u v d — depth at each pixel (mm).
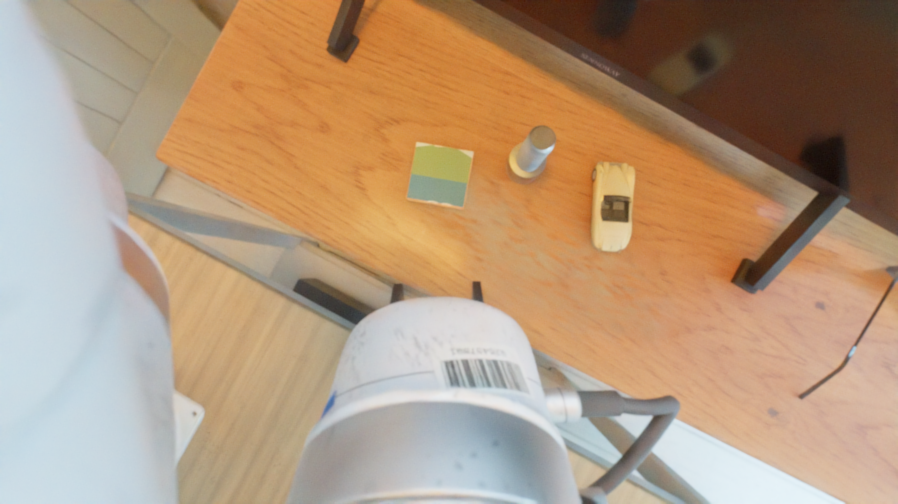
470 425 78
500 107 310
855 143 208
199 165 309
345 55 307
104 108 835
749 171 305
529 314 300
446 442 74
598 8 218
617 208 298
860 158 215
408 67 312
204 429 347
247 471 344
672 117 308
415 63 312
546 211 305
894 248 300
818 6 159
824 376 295
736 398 295
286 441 345
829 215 255
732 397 295
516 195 306
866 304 298
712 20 189
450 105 310
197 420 342
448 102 310
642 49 228
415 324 121
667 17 200
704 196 304
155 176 1031
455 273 302
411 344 114
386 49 313
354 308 790
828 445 292
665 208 304
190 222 528
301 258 898
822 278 299
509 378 107
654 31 212
